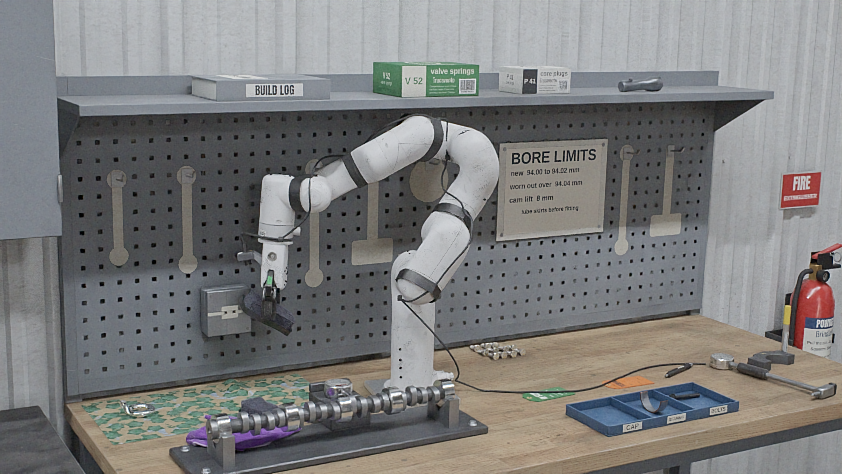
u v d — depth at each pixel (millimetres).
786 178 3475
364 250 2786
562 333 3143
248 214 2624
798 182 3503
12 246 2428
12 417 2419
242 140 2585
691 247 3301
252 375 2728
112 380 2540
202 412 2473
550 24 2992
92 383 2519
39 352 2503
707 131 3250
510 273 3009
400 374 2562
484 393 2639
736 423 2486
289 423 2209
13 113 2079
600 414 2509
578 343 3053
